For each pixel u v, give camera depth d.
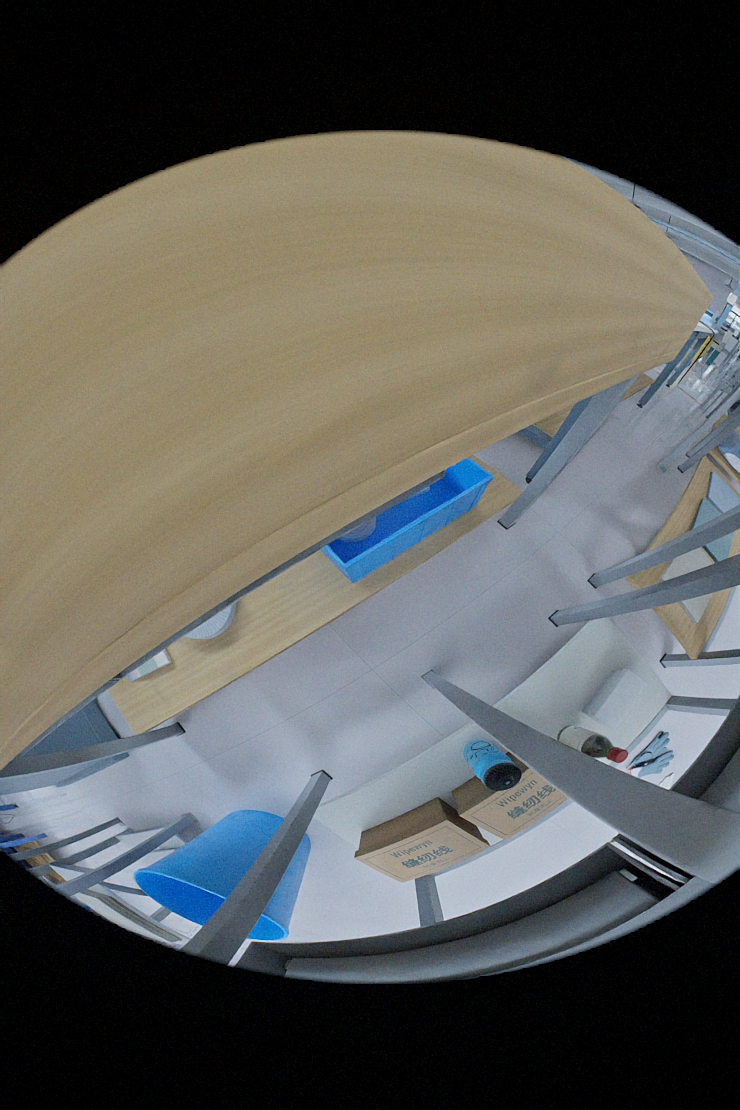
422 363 0.070
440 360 0.072
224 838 0.406
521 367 0.096
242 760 0.701
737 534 0.769
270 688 0.797
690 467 1.122
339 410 0.071
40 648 0.058
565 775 0.119
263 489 0.081
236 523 0.087
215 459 0.061
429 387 0.082
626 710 0.509
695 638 0.632
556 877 0.082
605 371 0.149
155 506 0.060
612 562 0.924
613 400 0.377
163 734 0.634
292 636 0.685
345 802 0.505
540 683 0.609
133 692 0.616
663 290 0.066
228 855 0.328
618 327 0.097
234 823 0.506
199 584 0.101
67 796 0.495
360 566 0.625
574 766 0.122
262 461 0.071
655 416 1.279
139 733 0.568
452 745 0.562
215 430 0.054
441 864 0.330
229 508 0.079
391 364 0.065
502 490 0.829
